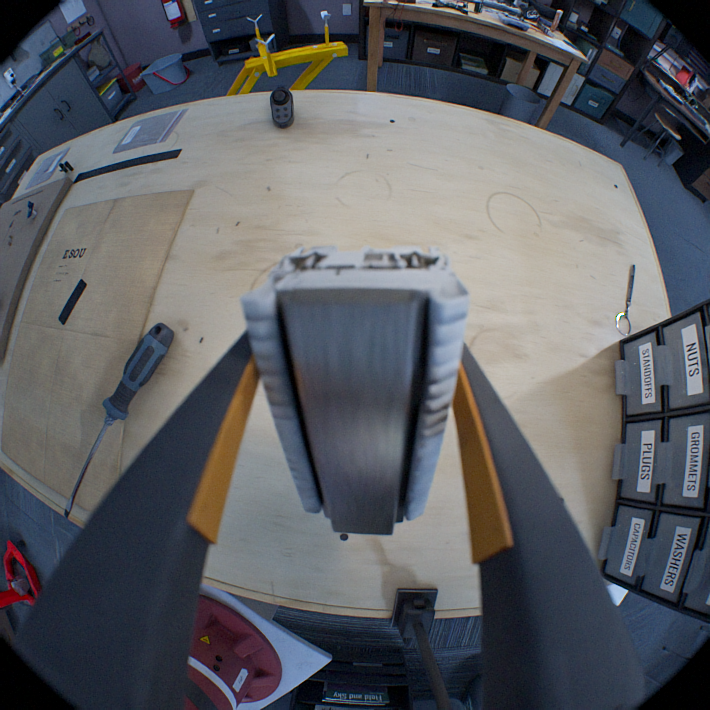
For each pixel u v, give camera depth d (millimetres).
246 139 370
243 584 239
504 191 348
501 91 1676
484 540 53
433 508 261
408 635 202
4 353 292
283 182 346
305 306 62
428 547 251
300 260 87
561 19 961
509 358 295
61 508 245
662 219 1438
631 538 205
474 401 75
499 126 386
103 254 322
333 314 62
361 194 341
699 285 1315
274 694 230
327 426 82
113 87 1430
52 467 253
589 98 1498
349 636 901
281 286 70
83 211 345
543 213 342
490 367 293
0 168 754
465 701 763
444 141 369
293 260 88
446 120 383
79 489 249
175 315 304
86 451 261
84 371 284
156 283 313
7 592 569
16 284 303
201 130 381
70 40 758
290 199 339
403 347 65
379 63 1668
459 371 84
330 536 254
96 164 379
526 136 384
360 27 1436
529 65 1374
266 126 377
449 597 237
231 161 359
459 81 1680
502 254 324
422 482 97
